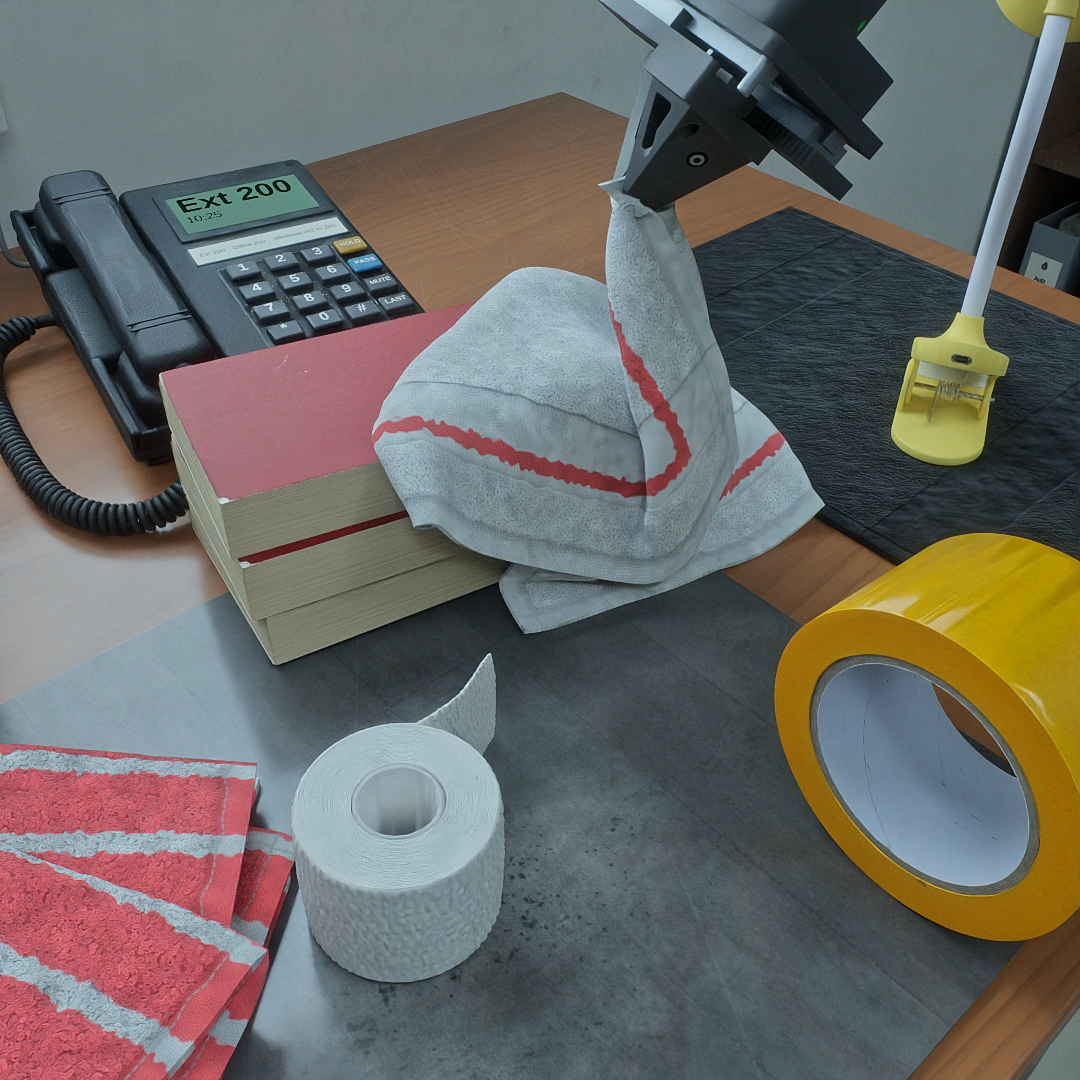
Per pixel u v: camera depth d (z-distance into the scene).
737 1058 0.346
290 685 0.456
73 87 0.739
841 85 0.401
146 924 0.336
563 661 0.471
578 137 0.923
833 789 0.393
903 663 0.343
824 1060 0.346
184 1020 0.318
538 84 1.005
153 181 0.808
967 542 0.373
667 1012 0.356
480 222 0.796
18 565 0.511
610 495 0.486
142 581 0.505
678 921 0.381
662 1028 0.352
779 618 0.494
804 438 0.598
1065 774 0.310
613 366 0.470
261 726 0.439
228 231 0.659
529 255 0.759
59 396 0.615
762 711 0.453
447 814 0.350
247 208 0.676
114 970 0.327
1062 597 0.339
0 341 0.623
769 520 0.543
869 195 1.478
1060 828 0.319
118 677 0.457
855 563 0.529
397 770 0.364
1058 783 0.313
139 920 0.337
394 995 0.358
